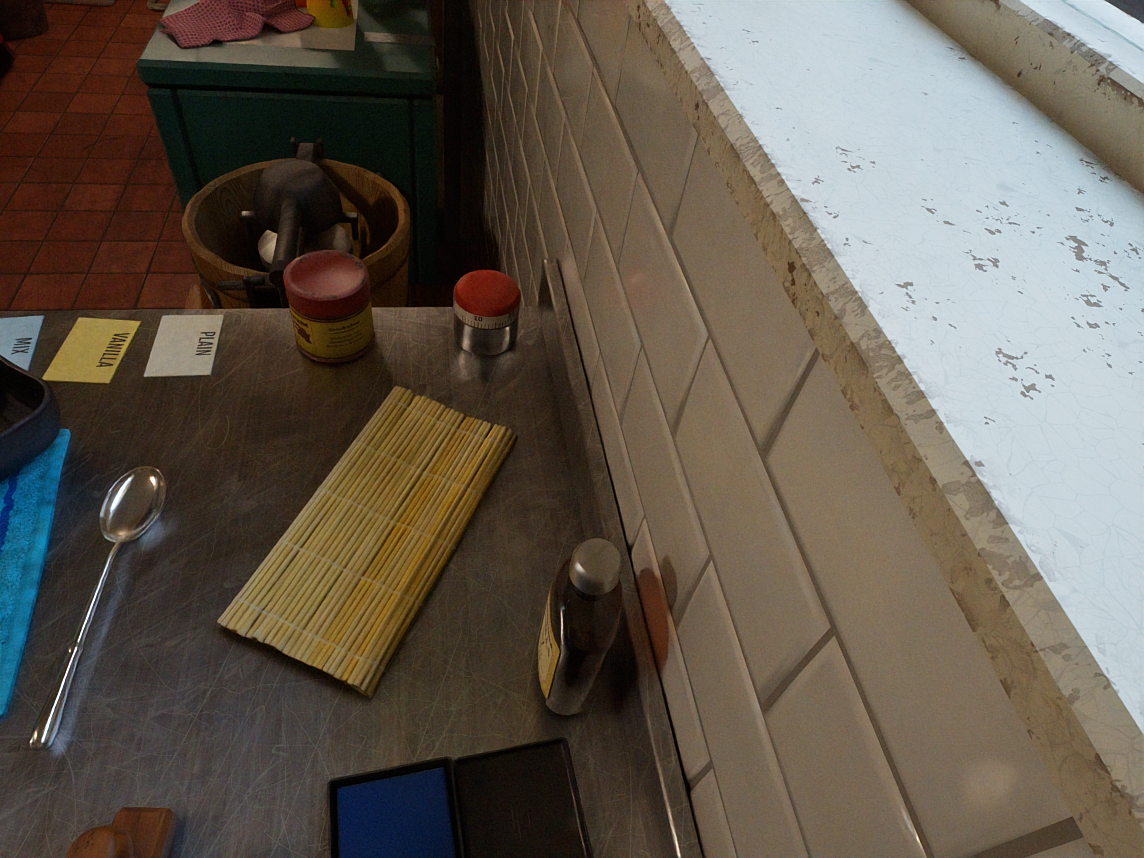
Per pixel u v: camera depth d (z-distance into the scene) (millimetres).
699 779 381
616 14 470
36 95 2587
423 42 1262
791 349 265
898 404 158
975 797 182
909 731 207
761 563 296
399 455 581
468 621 503
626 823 430
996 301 183
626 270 470
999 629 131
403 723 452
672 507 401
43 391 527
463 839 407
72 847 332
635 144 440
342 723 448
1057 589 126
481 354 677
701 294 347
